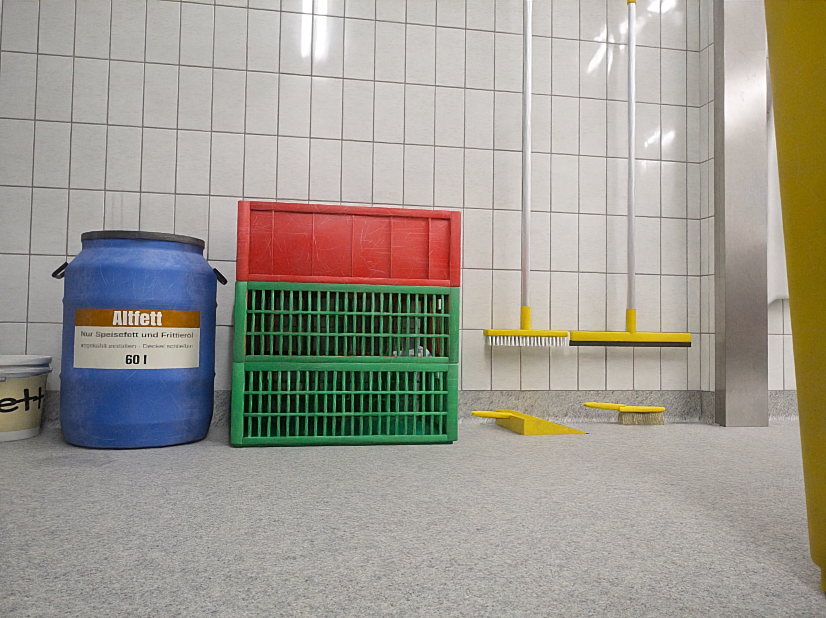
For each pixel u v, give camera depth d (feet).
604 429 7.176
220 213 7.096
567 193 7.794
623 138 7.944
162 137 7.021
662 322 7.942
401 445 5.980
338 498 4.063
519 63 7.750
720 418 7.593
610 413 7.786
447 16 7.619
